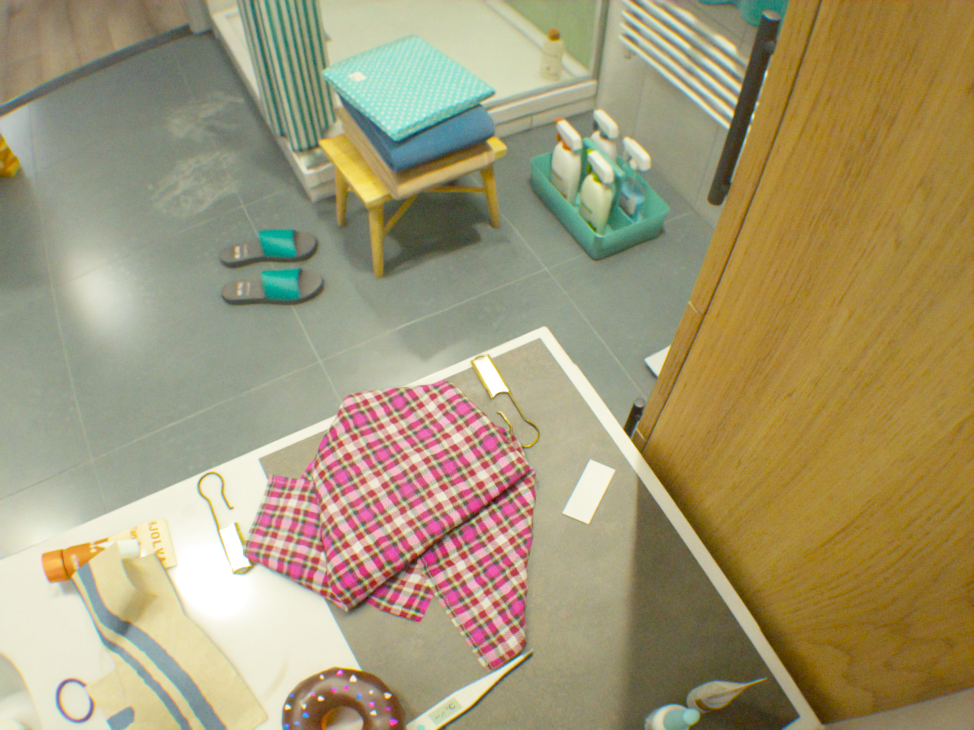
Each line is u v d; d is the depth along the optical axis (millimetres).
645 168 1775
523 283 1874
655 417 667
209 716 546
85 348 1788
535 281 1877
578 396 720
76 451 1630
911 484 376
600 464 680
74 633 590
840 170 336
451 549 634
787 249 404
